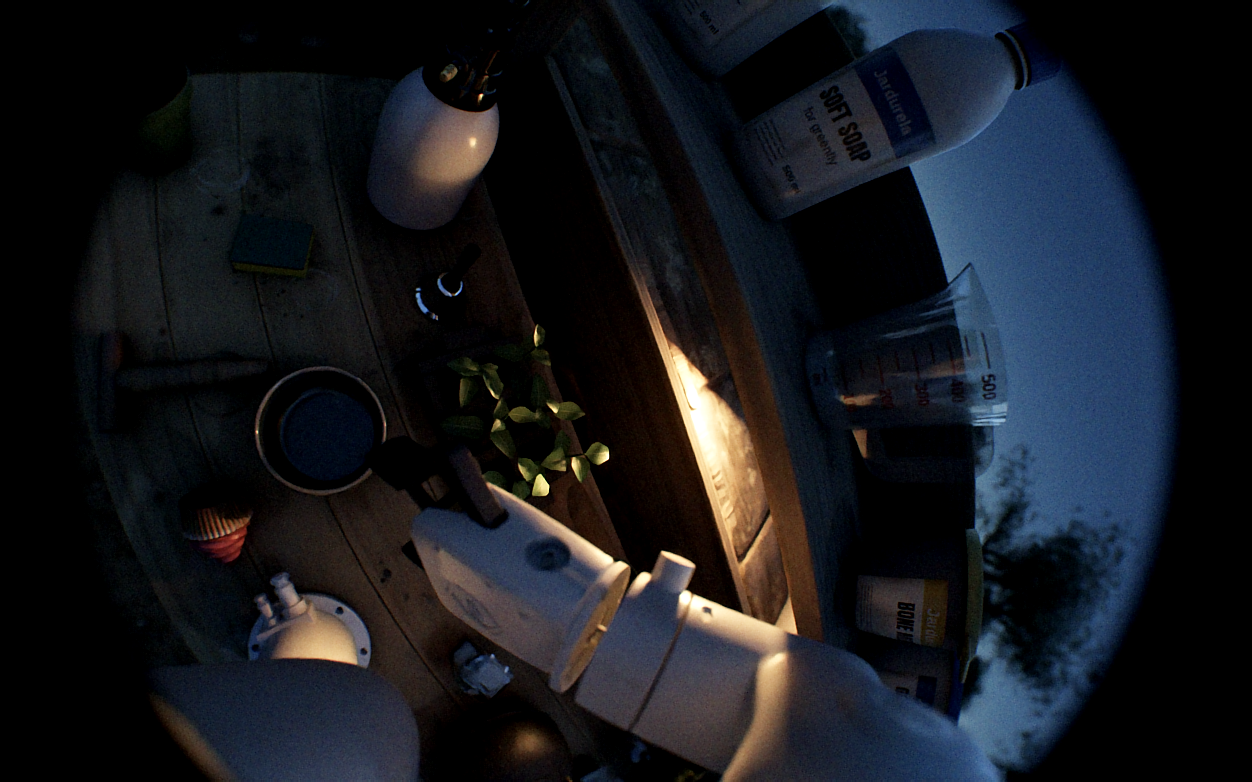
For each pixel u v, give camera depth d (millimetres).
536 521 162
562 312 535
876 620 210
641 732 112
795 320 219
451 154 275
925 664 215
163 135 151
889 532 296
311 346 301
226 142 229
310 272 304
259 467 251
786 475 183
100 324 150
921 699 197
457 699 328
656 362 441
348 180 334
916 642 190
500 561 138
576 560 147
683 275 646
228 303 243
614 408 527
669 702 109
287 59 791
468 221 446
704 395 639
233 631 199
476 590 142
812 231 266
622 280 432
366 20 826
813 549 189
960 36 88
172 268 201
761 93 243
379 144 264
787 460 180
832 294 274
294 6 746
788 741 61
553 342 794
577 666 147
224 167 232
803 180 177
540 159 453
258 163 258
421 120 239
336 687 94
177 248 204
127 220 163
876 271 242
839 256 258
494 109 276
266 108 257
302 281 297
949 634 166
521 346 373
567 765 293
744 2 146
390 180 294
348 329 329
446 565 148
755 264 187
